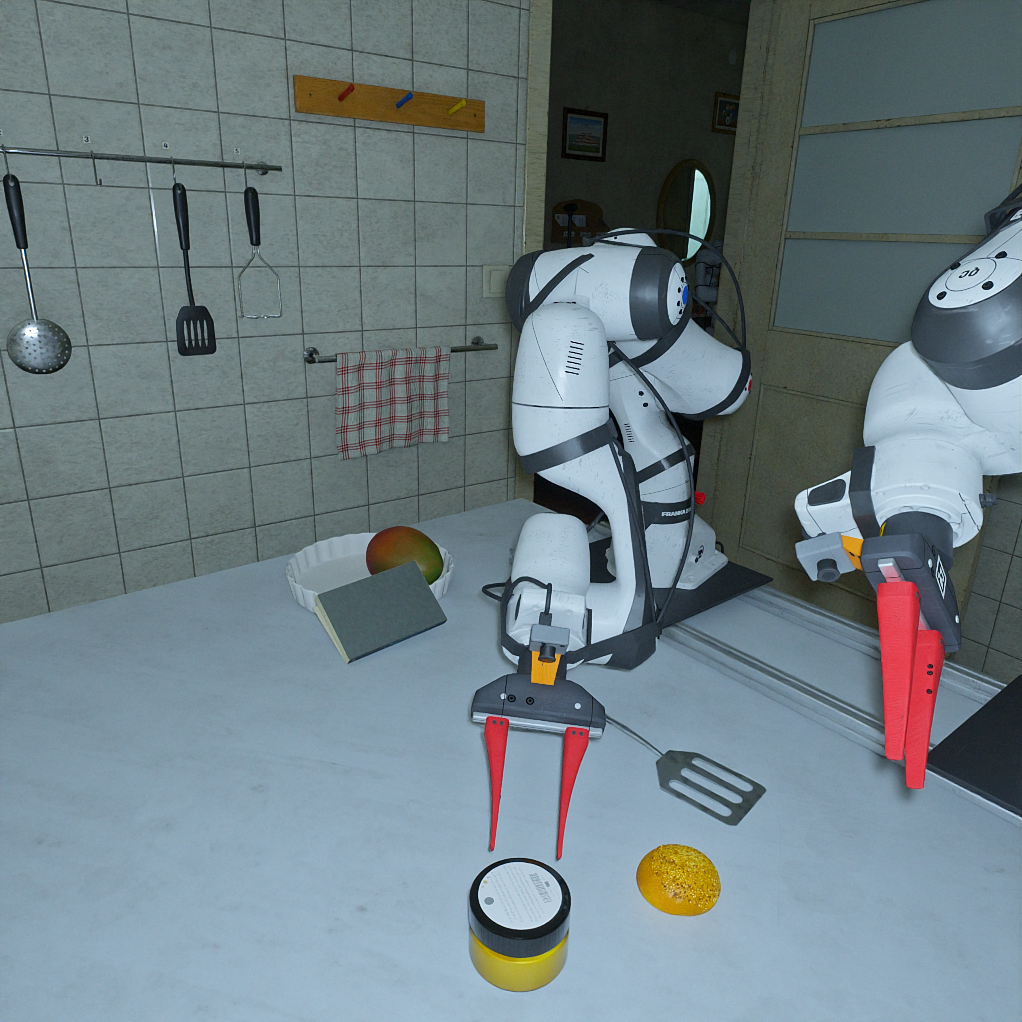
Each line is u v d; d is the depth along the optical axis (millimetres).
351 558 1413
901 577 531
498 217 2027
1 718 949
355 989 625
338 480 1972
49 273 1486
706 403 1151
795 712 1005
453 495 2198
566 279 887
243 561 1885
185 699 996
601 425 845
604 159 4755
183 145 1557
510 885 648
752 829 805
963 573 2197
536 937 602
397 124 1800
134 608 1226
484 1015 607
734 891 728
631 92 4752
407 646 1137
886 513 595
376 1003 614
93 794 828
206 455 1760
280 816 804
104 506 1663
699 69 5014
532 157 2021
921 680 546
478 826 798
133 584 1746
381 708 989
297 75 1628
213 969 638
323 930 676
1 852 749
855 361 2354
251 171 1645
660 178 5083
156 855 751
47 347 1450
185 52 1513
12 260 1447
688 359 1103
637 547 881
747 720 986
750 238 2635
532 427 847
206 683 1032
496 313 2108
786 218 2466
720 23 5007
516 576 854
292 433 1865
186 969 637
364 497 2031
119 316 1577
